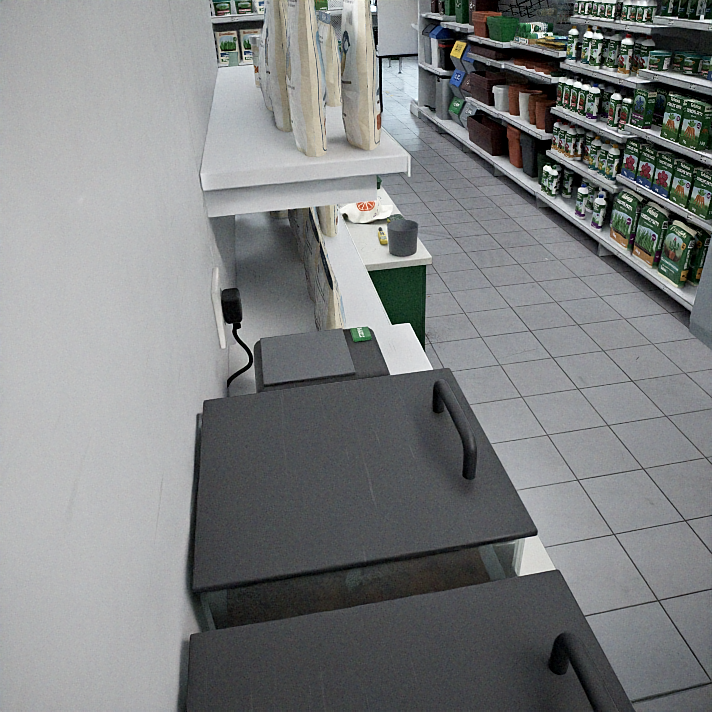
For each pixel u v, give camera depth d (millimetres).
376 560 388
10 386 175
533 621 345
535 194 5301
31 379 191
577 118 4548
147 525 312
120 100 375
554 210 5300
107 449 262
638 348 3390
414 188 5974
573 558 2222
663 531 2303
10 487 167
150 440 345
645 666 1860
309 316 1202
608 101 4351
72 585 201
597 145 4379
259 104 1238
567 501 2459
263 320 1197
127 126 387
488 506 420
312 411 520
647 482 2524
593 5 4401
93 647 212
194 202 727
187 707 311
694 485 2495
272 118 1111
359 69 829
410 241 2436
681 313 3699
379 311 1207
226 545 401
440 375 556
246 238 1569
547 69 5042
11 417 173
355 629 346
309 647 337
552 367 3270
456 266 4403
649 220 3827
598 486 2520
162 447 374
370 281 1325
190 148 755
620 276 4160
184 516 415
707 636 1930
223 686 320
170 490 381
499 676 318
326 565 385
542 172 5334
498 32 5697
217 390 721
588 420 2883
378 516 417
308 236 1213
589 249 4566
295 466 463
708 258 3249
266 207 887
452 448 472
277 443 486
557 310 3794
